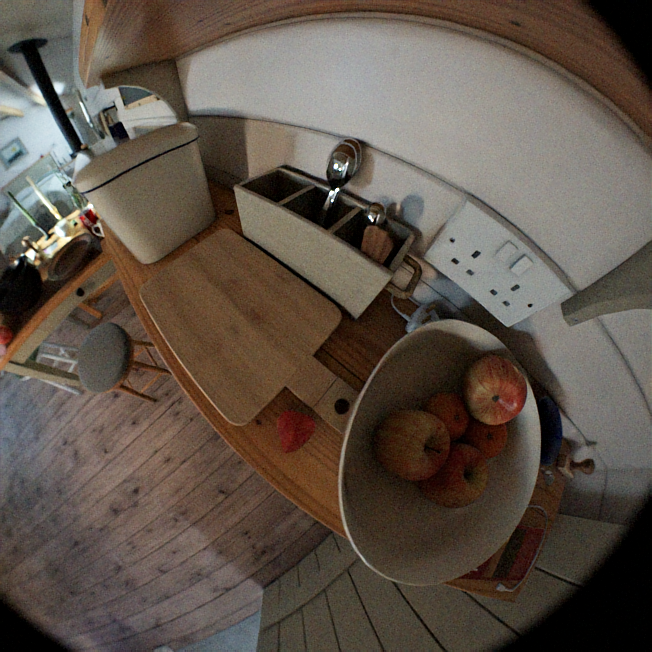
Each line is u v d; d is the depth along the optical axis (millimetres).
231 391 194
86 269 499
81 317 1166
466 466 101
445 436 120
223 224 369
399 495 129
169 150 205
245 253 300
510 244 107
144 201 229
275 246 277
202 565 410
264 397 192
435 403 164
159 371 830
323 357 235
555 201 71
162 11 50
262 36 132
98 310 1166
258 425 191
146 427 825
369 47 96
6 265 1550
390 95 123
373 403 184
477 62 53
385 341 246
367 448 161
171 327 231
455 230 148
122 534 423
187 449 790
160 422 853
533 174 76
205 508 618
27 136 1344
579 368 86
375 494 130
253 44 146
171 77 246
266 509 641
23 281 330
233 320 240
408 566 55
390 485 138
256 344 224
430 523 95
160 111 400
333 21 88
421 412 144
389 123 146
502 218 116
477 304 196
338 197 240
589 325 70
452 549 57
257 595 318
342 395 193
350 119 170
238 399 190
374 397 186
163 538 472
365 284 195
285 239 246
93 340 612
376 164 190
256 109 234
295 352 219
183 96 299
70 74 831
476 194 130
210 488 685
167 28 82
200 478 710
